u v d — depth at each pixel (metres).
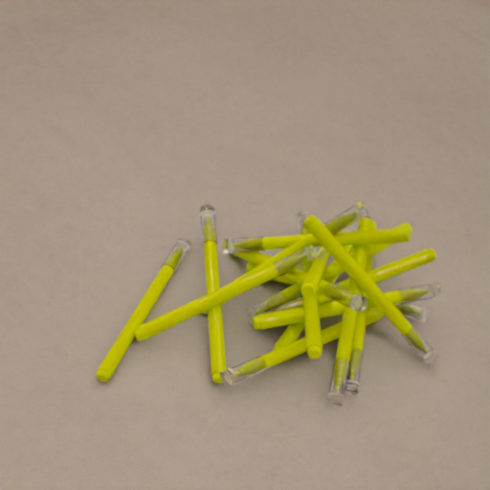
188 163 0.898
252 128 0.926
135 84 0.949
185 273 0.834
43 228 0.850
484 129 0.950
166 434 0.757
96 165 0.891
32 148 0.898
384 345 0.809
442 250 0.865
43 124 0.914
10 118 0.917
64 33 0.984
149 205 0.870
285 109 0.943
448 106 0.963
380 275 0.796
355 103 0.954
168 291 0.824
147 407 0.768
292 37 1.001
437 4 1.053
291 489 0.739
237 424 0.764
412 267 0.798
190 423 0.763
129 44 0.980
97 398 0.769
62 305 0.811
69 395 0.769
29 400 0.765
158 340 0.799
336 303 0.788
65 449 0.746
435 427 0.773
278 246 0.807
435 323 0.824
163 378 0.781
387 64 0.989
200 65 0.968
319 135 0.927
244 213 0.871
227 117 0.932
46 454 0.743
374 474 0.749
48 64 0.958
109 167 0.890
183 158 0.901
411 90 0.971
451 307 0.833
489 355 0.811
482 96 0.976
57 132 0.910
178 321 0.784
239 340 0.803
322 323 0.816
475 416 0.780
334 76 0.973
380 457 0.757
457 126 0.949
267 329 0.810
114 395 0.771
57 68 0.956
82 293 0.818
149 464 0.743
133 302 0.816
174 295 0.822
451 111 0.960
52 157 0.893
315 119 0.938
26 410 0.760
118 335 0.799
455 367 0.803
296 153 0.913
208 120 0.928
